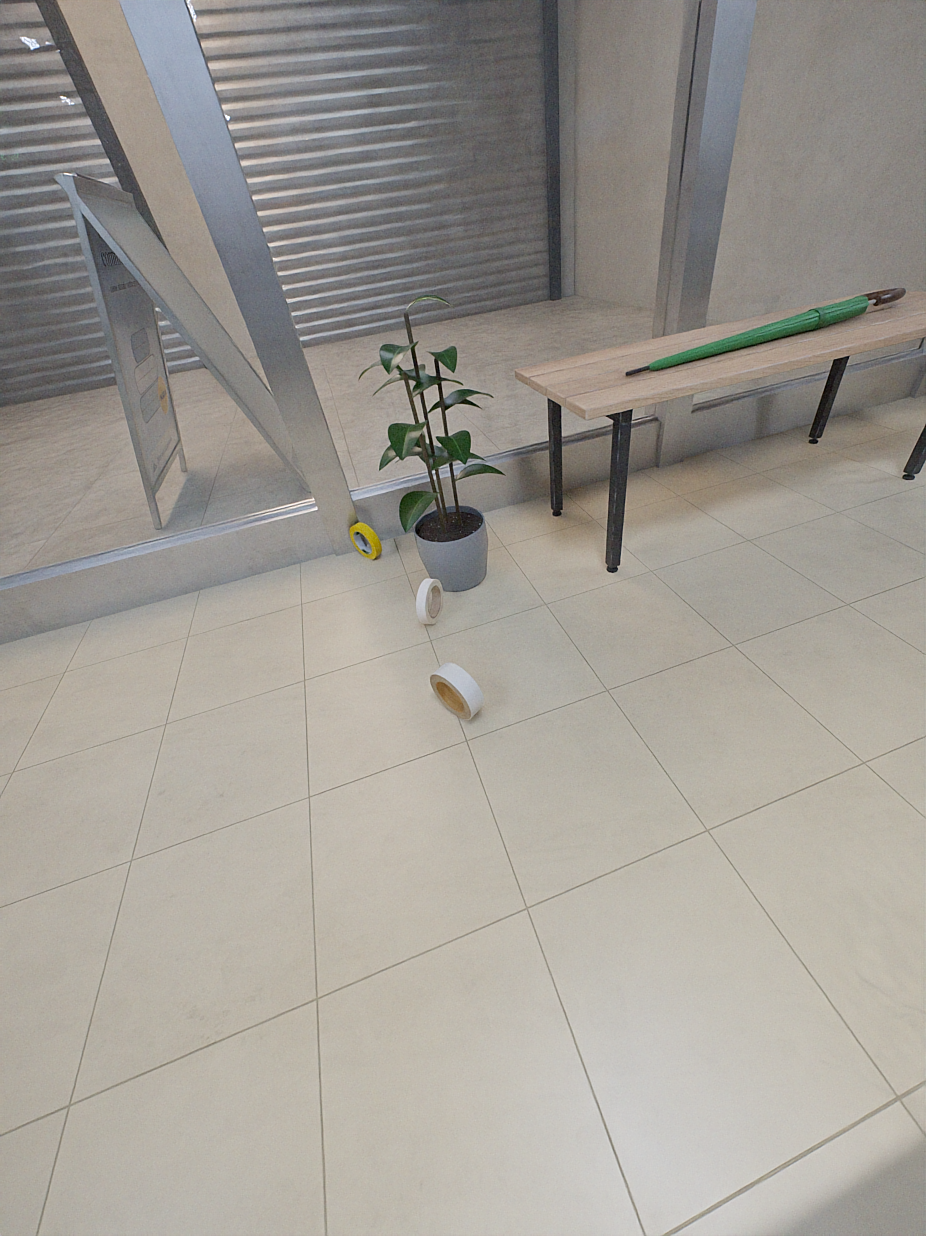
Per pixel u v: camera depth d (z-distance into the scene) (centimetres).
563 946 63.1
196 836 81.5
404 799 82.1
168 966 66.9
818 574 113.7
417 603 109.8
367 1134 52.2
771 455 163.6
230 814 83.9
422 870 72.7
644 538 134.3
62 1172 52.7
